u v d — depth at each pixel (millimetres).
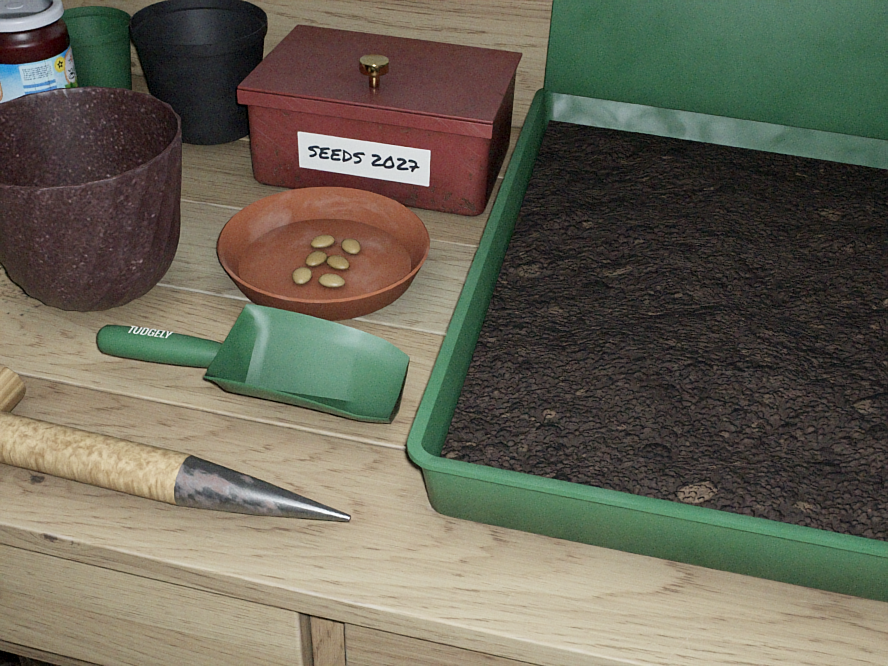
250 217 817
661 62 910
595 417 624
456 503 581
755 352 663
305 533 583
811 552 537
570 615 546
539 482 543
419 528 590
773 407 629
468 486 565
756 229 805
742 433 616
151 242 700
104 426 646
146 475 577
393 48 917
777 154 928
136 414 656
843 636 542
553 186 848
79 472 587
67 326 726
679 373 647
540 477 546
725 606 555
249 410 664
